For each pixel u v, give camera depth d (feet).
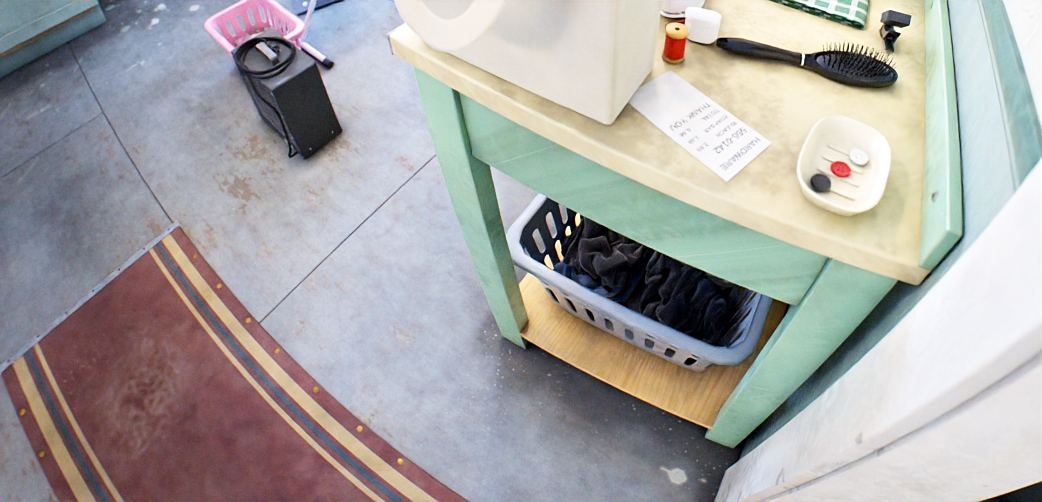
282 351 2.482
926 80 2.112
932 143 1.673
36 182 2.377
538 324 3.068
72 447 1.209
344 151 4.199
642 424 2.882
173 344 2.111
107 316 1.973
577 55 1.499
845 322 1.585
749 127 1.710
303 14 5.711
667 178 1.480
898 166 1.663
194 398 1.907
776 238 1.522
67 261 2.082
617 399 3.008
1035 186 0.839
